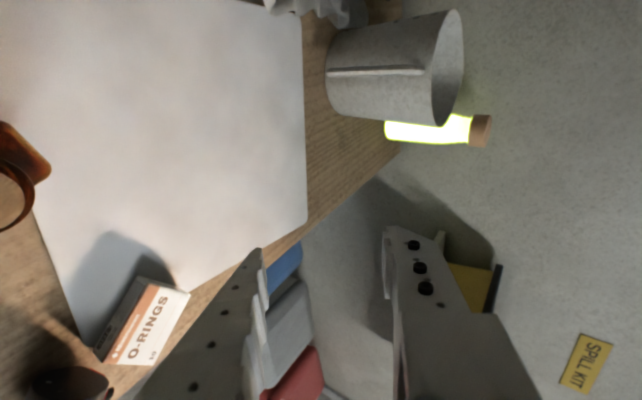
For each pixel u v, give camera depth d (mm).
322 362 1586
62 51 210
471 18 592
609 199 596
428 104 384
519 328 836
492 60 603
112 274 265
